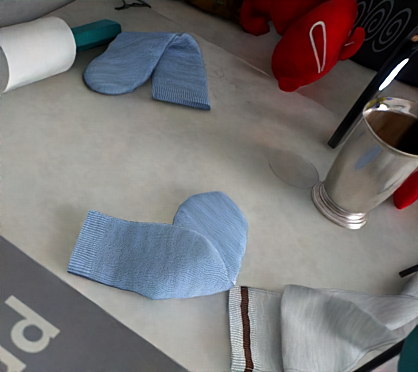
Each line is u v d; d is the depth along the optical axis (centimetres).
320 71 47.9
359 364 33.9
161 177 39.8
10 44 36.1
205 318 33.4
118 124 42.3
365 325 32.6
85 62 46.5
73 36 41.3
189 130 43.8
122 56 46.3
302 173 43.8
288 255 38.0
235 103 47.6
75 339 16.5
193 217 37.0
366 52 55.4
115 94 44.4
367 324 32.5
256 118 47.0
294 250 38.4
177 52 48.7
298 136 46.8
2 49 35.5
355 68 56.3
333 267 38.3
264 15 50.5
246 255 37.1
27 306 16.8
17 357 15.8
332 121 49.6
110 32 47.4
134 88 44.3
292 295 34.2
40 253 33.7
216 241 36.2
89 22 50.7
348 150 36.6
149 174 39.7
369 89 41.0
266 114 47.7
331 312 34.0
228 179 41.3
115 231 34.8
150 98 45.3
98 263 33.1
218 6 55.5
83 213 36.3
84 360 16.2
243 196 40.5
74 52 42.2
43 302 17.0
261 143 44.9
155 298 32.3
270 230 39.0
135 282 32.0
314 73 47.9
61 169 38.2
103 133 41.3
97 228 34.7
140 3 54.1
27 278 17.4
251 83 50.3
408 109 36.4
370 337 32.6
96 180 38.3
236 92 48.8
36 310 16.8
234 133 44.9
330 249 39.3
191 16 55.6
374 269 39.2
